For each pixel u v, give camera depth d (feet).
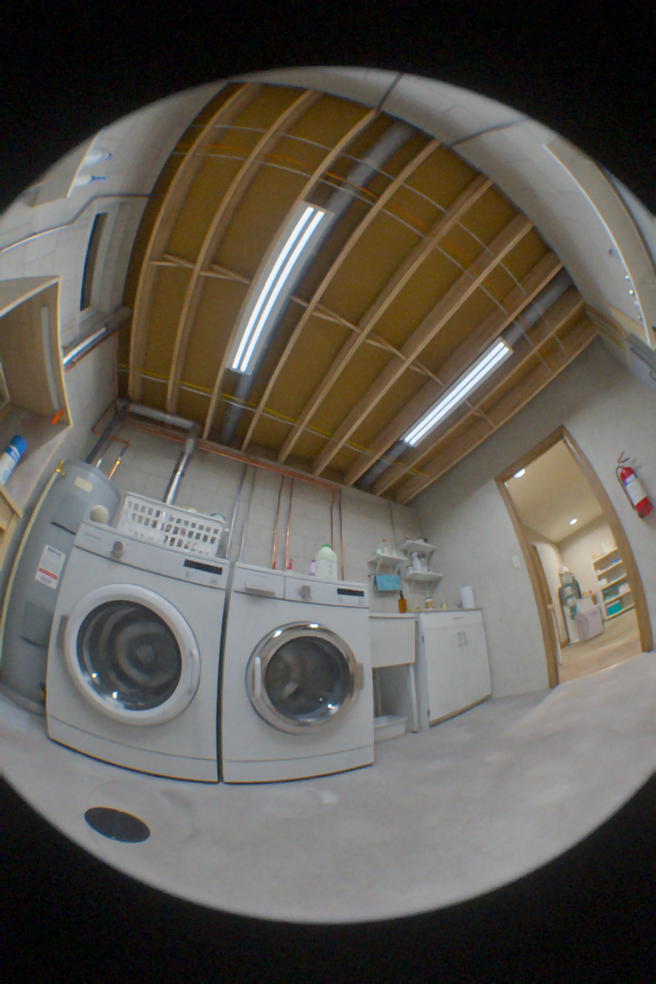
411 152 1.748
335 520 8.445
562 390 5.674
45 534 2.618
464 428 8.371
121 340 5.191
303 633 3.275
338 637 3.470
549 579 11.934
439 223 3.100
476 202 2.536
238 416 7.348
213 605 3.036
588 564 13.305
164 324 5.152
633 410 3.364
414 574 8.237
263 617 3.279
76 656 1.646
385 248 3.999
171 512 3.683
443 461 9.179
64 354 2.473
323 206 2.963
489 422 7.255
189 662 2.373
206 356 6.159
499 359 4.924
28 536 2.472
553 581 12.244
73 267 1.618
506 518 7.029
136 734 1.586
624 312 1.866
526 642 5.088
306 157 2.070
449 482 9.679
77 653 1.680
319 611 3.721
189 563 3.144
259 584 3.494
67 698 1.319
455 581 8.129
